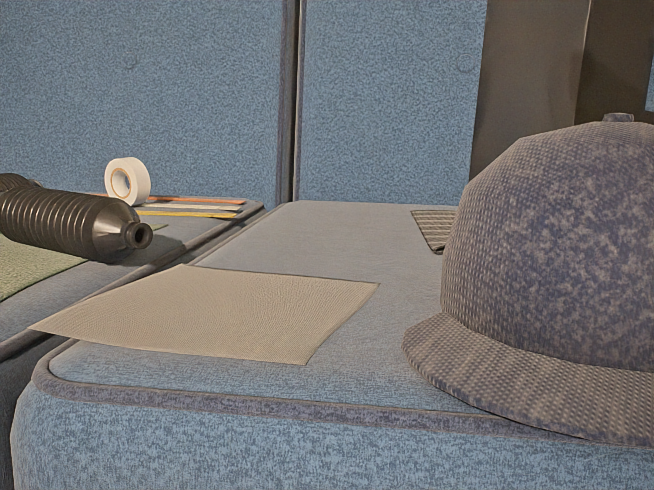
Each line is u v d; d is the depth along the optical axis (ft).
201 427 0.816
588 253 0.870
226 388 0.846
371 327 1.055
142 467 0.821
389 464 0.782
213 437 0.813
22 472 0.866
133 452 0.824
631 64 1.792
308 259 1.551
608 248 0.861
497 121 1.872
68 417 0.840
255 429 0.807
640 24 1.782
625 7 1.719
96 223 1.370
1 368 0.970
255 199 2.995
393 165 2.903
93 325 1.033
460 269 1.041
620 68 1.761
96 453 0.830
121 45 3.053
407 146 2.891
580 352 0.878
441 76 2.858
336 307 1.157
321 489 0.790
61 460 0.835
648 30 1.814
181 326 1.036
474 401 0.758
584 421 0.703
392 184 2.907
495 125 1.879
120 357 0.911
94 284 1.337
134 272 1.463
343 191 2.938
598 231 0.867
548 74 1.725
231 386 0.849
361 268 1.469
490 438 0.775
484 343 0.944
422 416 0.785
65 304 1.205
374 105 2.903
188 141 3.027
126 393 0.835
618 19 1.709
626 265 0.852
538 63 1.748
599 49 1.680
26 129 3.135
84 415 0.837
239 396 0.826
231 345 0.955
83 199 1.431
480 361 0.873
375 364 0.896
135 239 1.474
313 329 1.034
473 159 1.955
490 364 0.863
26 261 1.457
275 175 2.997
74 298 1.242
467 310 1.025
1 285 1.247
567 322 0.883
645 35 1.809
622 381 0.815
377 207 2.487
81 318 1.067
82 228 1.377
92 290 1.304
